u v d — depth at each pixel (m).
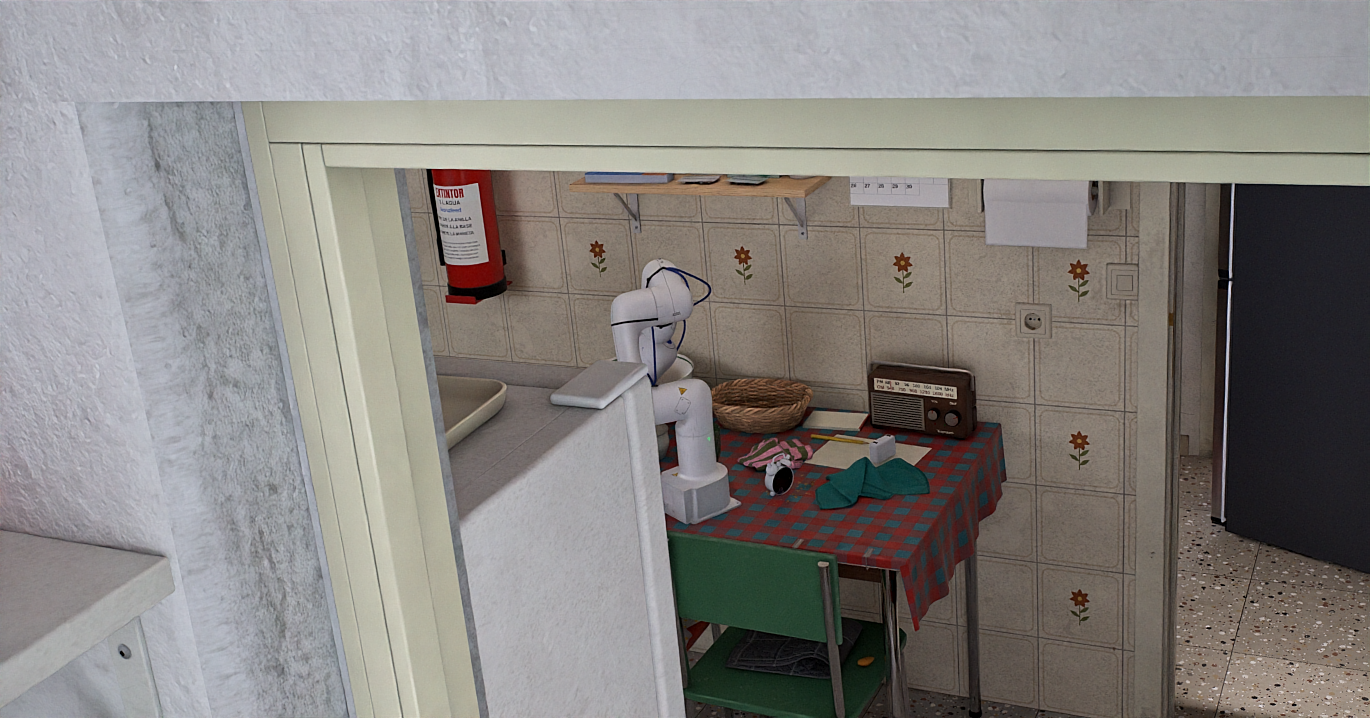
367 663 0.789
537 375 1.589
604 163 0.626
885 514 3.180
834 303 3.655
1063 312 3.418
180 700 0.737
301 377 0.740
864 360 3.673
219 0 0.581
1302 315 4.149
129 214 0.656
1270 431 4.325
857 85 0.483
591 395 1.487
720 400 3.750
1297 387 4.223
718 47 0.499
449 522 0.882
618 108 0.614
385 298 0.755
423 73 0.552
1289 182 0.515
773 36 0.490
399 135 0.665
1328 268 4.055
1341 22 0.417
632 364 1.558
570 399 1.492
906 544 3.047
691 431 3.203
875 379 3.551
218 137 0.696
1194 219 4.808
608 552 1.509
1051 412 3.513
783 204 3.623
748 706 3.118
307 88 0.577
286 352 0.739
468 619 0.907
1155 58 0.442
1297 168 0.512
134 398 0.680
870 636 3.320
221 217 0.701
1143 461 3.445
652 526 1.593
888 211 3.515
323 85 0.573
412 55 0.551
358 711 0.805
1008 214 3.274
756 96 0.499
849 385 3.714
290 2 0.567
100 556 0.708
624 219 3.826
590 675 1.494
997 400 3.560
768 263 3.694
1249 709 3.716
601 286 3.924
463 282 3.897
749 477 3.413
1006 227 3.286
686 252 3.782
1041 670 3.757
